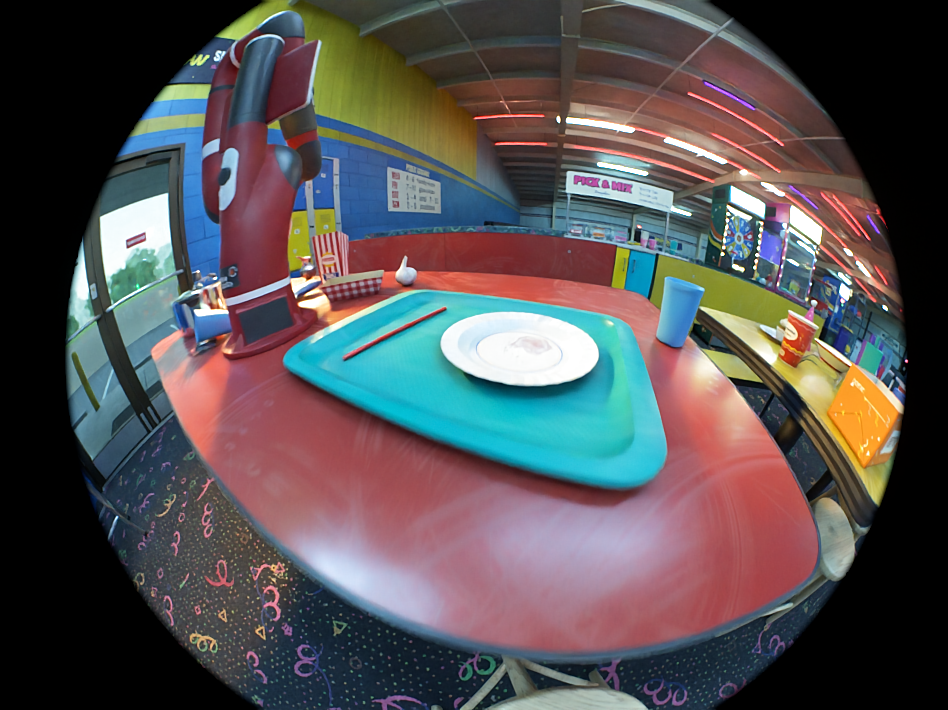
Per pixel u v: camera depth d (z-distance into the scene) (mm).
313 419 181
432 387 224
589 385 229
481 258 1045
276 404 191
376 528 110
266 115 164
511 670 200
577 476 126
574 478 127
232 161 160
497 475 148
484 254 1033
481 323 332
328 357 269
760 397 1224
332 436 167
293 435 161
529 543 107
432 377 239
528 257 995
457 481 144
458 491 137
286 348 296
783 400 222
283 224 281
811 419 147
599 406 201
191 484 543
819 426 126
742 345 361
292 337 325
